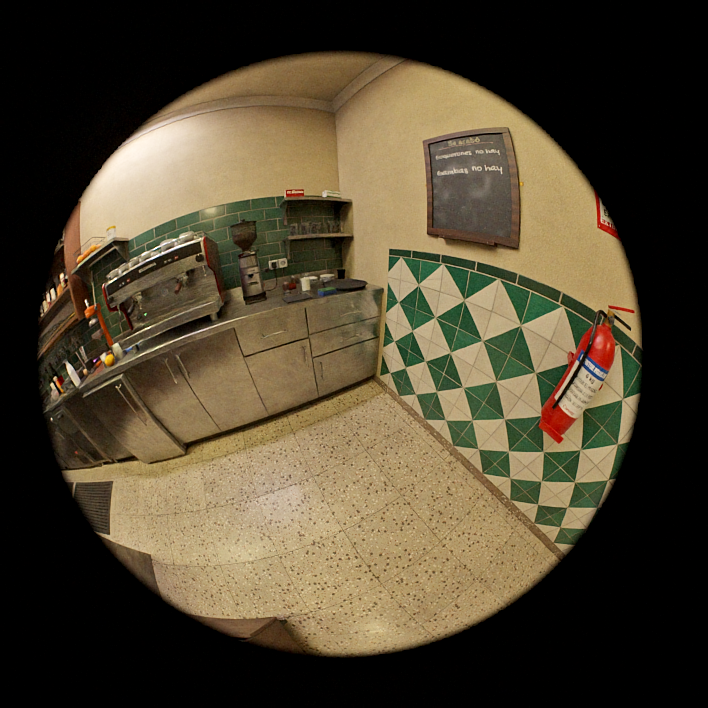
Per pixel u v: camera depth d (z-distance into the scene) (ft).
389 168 2.306
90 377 1.335
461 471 2.889
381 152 2.184
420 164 1.775
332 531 2.234
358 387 5.467
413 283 3.176
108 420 1.615
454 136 0.949
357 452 3.682
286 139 2.393
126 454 2.212
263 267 4.180
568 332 0.972
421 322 3.325
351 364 4.682
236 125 1.514
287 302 3.182
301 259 4.563
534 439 1.514
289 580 1.331
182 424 2.996
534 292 1.302
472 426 2.707
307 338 3.696
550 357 1.270
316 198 3.259
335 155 3.182
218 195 2.614
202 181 2.170
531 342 1.511
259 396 3.763
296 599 0.995
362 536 2.125
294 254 4.399
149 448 2.482
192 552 1.258
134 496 1.619
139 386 2.131
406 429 4.082
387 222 3.088
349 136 2.465
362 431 4.153
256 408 3.869
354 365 4.755
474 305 2.211
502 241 1.401
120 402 1.789
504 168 0.781
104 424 1.536
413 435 3.911
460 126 0.759
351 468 3.361
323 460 3.543
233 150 2.026
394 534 2.086
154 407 2.465
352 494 2.868
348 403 4.948
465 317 2.422
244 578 1.175
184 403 2.858
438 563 1.384
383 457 3.522
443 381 3.202
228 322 2.690
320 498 2.810
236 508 2.427
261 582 1.190
